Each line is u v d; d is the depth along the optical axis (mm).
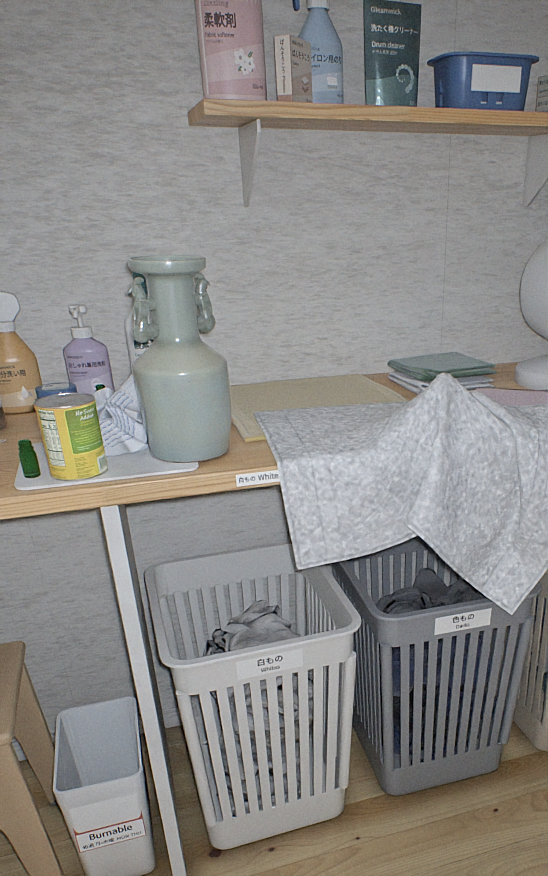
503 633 1423
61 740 1364
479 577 1248
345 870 1397
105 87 1168
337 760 1536
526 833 1478
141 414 1002
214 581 1550
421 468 1093
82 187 1218
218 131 1250
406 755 1508
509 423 1125
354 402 1311
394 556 1696
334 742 1400
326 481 1043
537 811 1531
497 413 1145
